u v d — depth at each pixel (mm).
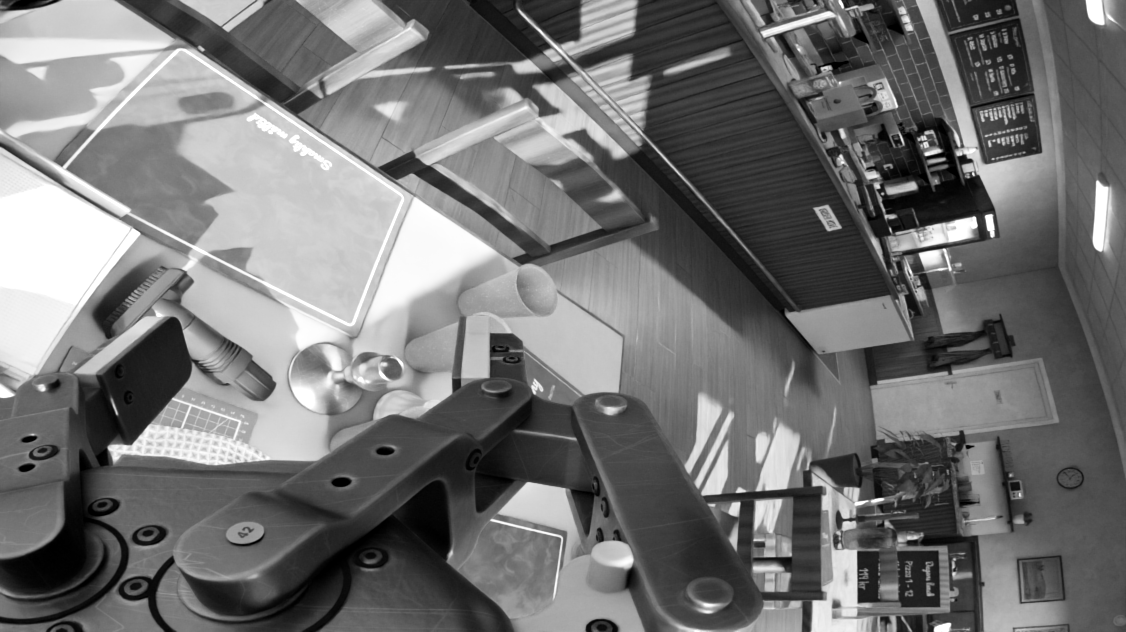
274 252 630
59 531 61
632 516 81
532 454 111
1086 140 4482
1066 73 4208
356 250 722
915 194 6269
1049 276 7429
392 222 780
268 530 65
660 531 78
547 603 821
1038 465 6417
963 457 6866
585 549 102
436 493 94
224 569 59
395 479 80
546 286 847
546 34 2538
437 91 2192
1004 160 5688
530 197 2509
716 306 3898
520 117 898
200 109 587
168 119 555
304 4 686
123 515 75
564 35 2615
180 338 149
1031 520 6094
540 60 2812
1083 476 6019
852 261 4172
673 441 2967
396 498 80
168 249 540
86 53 494
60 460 77
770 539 2520
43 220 407
